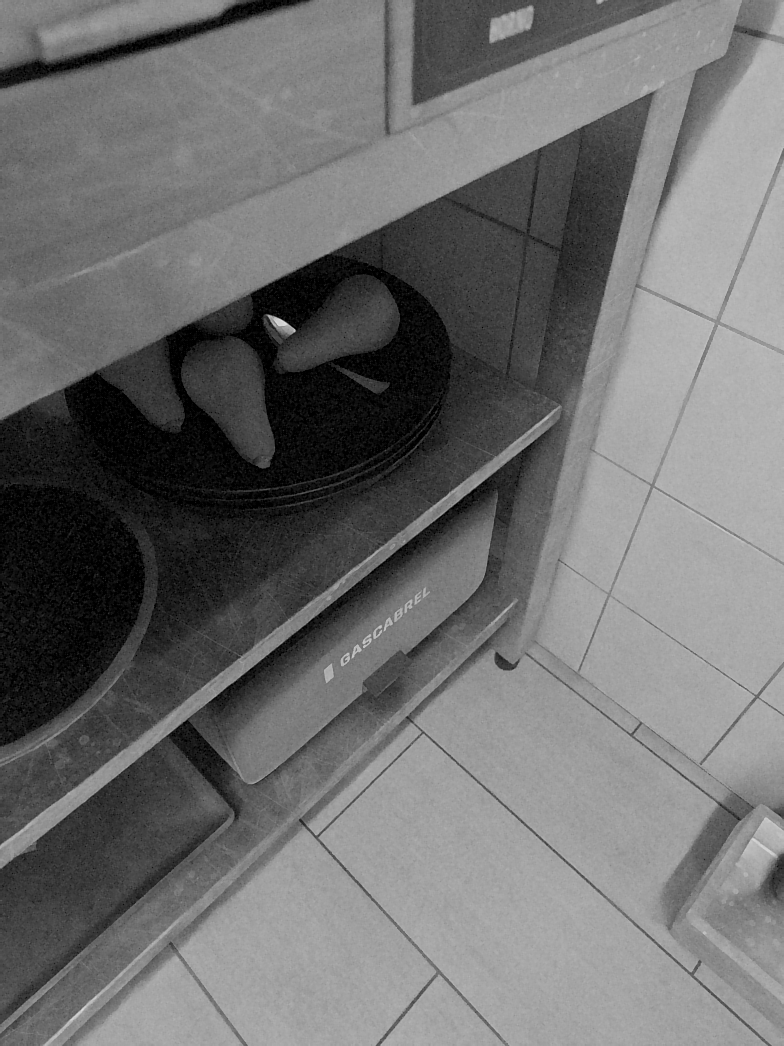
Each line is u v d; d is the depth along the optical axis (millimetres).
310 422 623
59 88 178
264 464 574
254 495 554
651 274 630
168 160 208
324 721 788
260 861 908
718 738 926
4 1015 621
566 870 902
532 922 865
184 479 581
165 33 196
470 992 819
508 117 345
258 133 225
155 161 206
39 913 677
